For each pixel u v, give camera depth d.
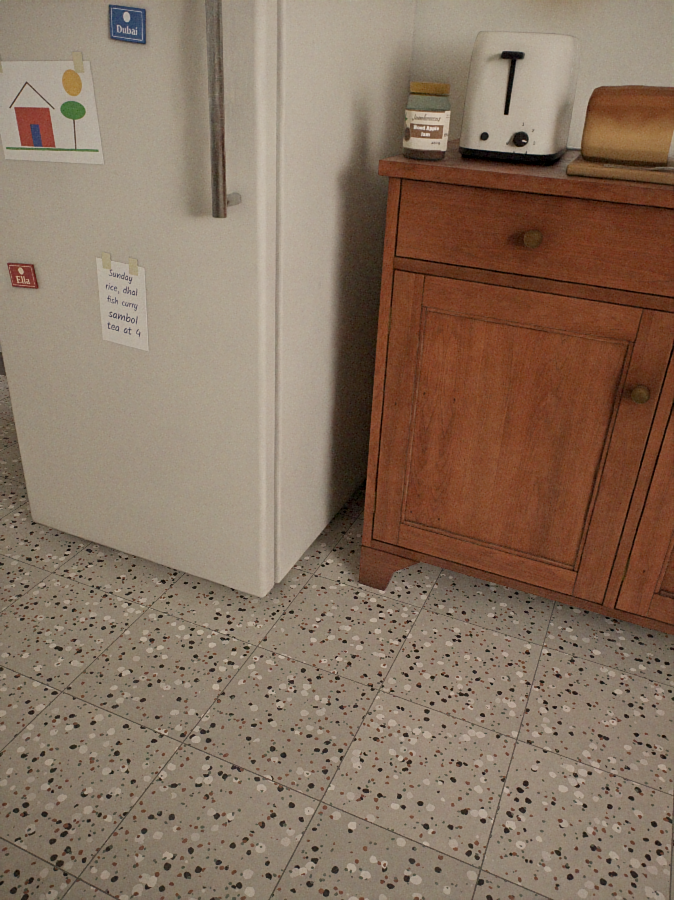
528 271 1.184
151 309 1.281
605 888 1.033
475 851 1.072
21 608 1.481
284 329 1.279
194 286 1.225
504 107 1.197
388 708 1.299
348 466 1.769
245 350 1.238
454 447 1.381
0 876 1.007
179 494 1.443
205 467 1.386
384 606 1.539
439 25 1.519
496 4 1.463
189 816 1.099
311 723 1.262
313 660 1.393
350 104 1.316
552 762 1.215
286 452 1.408
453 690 1.343
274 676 1.352
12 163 1.269
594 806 1.146
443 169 1.154
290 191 1.184
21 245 1.338
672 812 1.144
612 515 1.303
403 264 1.262
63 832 1.067
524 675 1.384
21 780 1.139
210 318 1.239
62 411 1.478
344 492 1.786
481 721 1.283
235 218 1.142
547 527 1.373
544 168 1.191
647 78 1.414
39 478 1.594
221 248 1.174
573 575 1.385
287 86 1.100
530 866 1.056
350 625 1.483
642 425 1.215
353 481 1.831
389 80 1.455
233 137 1.087
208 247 1.183
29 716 1.247
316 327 1.403
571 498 1.329
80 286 1.323
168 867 1.029
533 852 1.075
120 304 1.302
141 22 1.063
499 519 1.407
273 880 1.020
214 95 1.008
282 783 1.156
